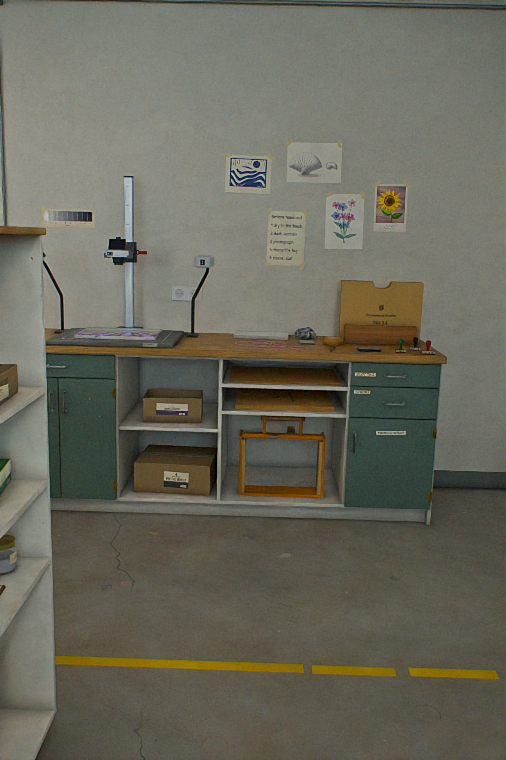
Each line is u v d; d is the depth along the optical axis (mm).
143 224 4013
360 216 3979
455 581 3074
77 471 3640
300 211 3983
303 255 4026
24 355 1834
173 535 3471
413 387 3541
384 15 3781
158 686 2305
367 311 3813
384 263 4029
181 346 3576
